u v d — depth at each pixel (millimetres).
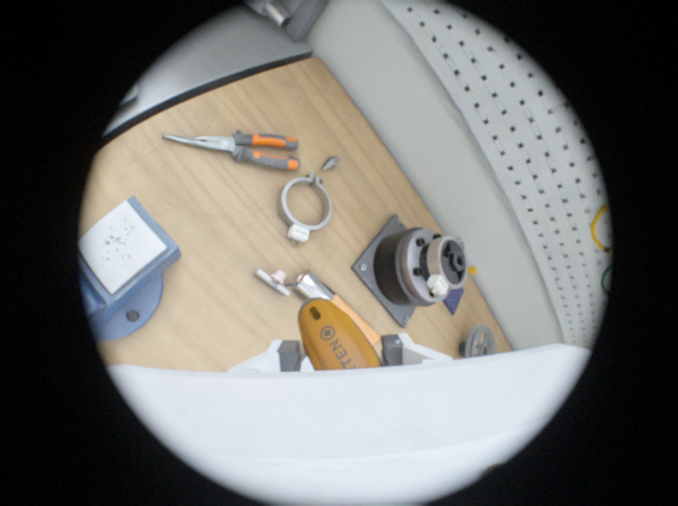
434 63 417
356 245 517
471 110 438
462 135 503
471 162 531
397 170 642
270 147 441
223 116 398
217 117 392
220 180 380
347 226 512
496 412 54
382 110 573
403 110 542
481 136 460
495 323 819
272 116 454
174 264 323
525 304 703
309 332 125
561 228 472
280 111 467
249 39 451
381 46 467
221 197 377
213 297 346
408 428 53
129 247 215
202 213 357
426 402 61
